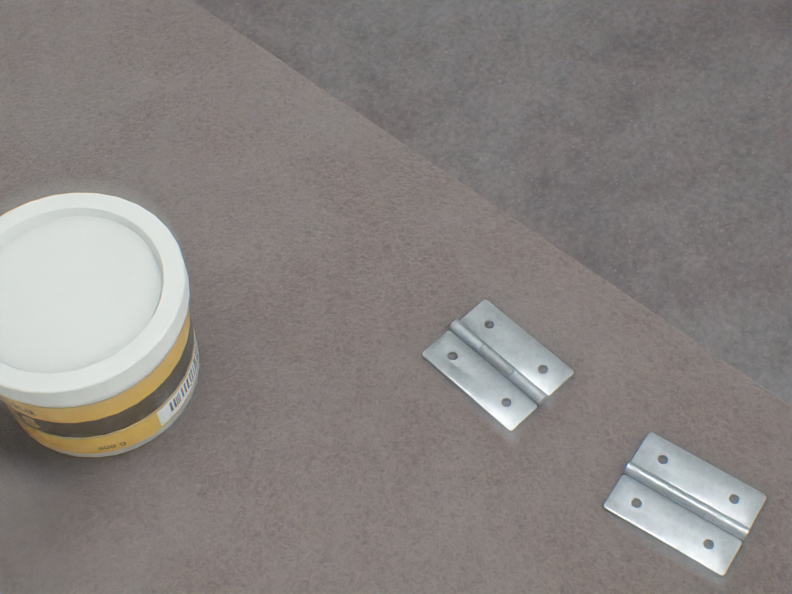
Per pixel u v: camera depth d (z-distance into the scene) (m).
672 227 1.336
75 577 0.531
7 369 0.496
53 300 0.519
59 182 0.649
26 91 0.684
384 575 0.530
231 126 0.669
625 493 0.547
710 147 1.396
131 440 0.553
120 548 0.538
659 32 1.495
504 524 0.542
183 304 0.517
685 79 1.453
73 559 0.536
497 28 1.501
